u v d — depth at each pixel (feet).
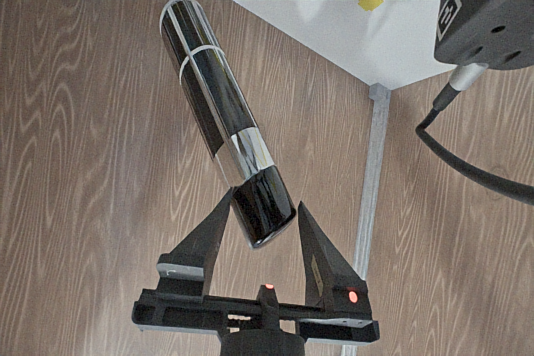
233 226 1.320
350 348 1.780
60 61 0.905
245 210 0.605
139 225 1.083
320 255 0.491
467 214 1.224
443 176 1.360
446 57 0.315
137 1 1.015
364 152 1.829
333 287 0.428
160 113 1.092
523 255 1.010
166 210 1.137
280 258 1.500
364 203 1.822
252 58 1.302
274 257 1.476
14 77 0.846
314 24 1.263
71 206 0.955
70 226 0.958
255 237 0.594
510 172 1.082
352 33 1.267
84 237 0.984
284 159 1.459
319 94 1.560
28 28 0.855
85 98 0.951
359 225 1.837
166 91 1.098
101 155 0.992
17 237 0.882
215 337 1.316
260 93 1.342
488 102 1.195
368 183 1.824
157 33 1.062
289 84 1.436
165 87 1.095
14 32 0.838
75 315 0.988
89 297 1.008
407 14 1.062
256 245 0.601
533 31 0.247
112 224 1.030
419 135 0.434
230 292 1.341
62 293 0.961
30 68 0.865
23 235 0.889
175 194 1.152
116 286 1.055
